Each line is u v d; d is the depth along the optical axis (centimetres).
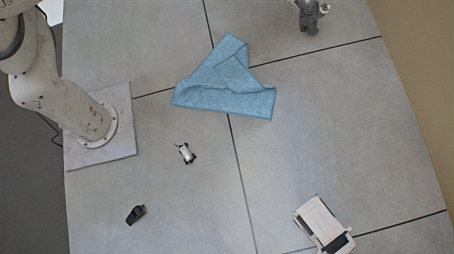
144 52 98.0
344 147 80.2
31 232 171.7
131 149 87.7
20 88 61.7
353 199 76.2
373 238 72.8
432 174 74.6
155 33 99.4
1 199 181.0
